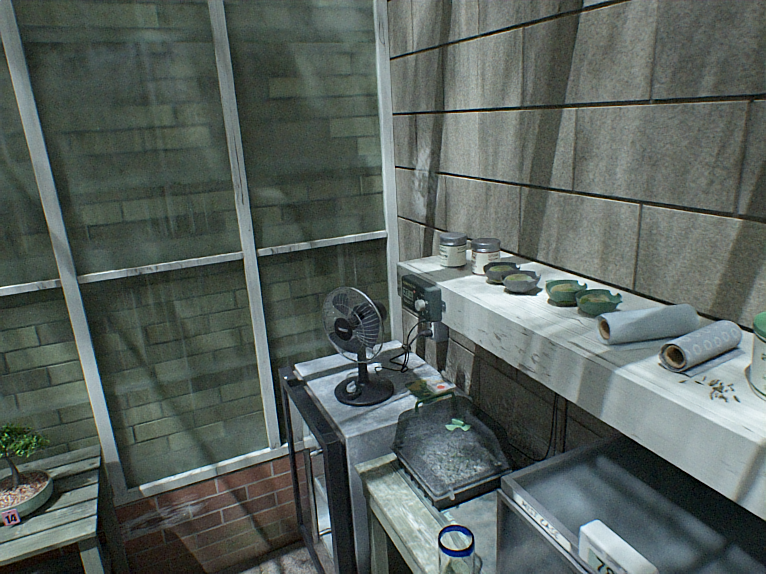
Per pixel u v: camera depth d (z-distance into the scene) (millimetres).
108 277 1828
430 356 2182
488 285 1302
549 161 1364
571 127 1277
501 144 1528
